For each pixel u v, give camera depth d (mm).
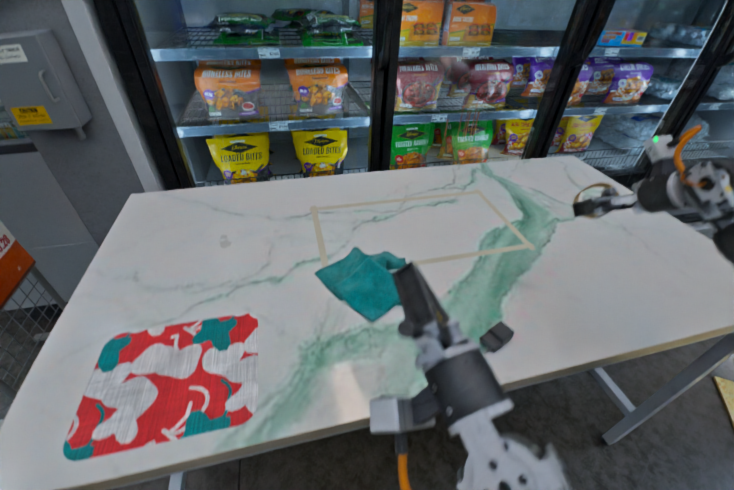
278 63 1709
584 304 656
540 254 771
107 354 532
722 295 689
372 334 584
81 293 630
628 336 600
